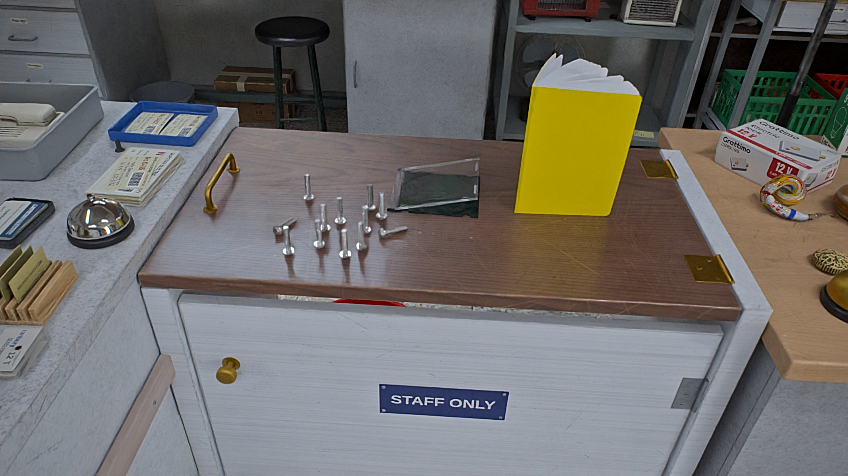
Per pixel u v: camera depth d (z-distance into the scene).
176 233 0.905
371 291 0.828
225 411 1.014
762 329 0.834
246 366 0.946
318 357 0.927
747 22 2.865
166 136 1.062
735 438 0.942
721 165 1.165
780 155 1.080
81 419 0.729
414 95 2.582
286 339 0.907
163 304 0.861
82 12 2.465
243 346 0.921
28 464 0.637
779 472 0.952
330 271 0.847
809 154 1.086
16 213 0.868
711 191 1.089
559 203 0.964
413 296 0.830
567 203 0.963
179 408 0.996
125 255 0.828
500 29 3.022
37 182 0.965
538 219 0.966
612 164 0.912
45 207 0.891
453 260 0.876
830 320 0.831
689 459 1.009
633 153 1.151
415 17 2.393
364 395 0.973
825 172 1.083
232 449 1.075
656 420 0.974
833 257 0.909
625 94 0.842
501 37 3.045
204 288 0.840
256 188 1.010
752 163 1.110
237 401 0.997
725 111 2.898
